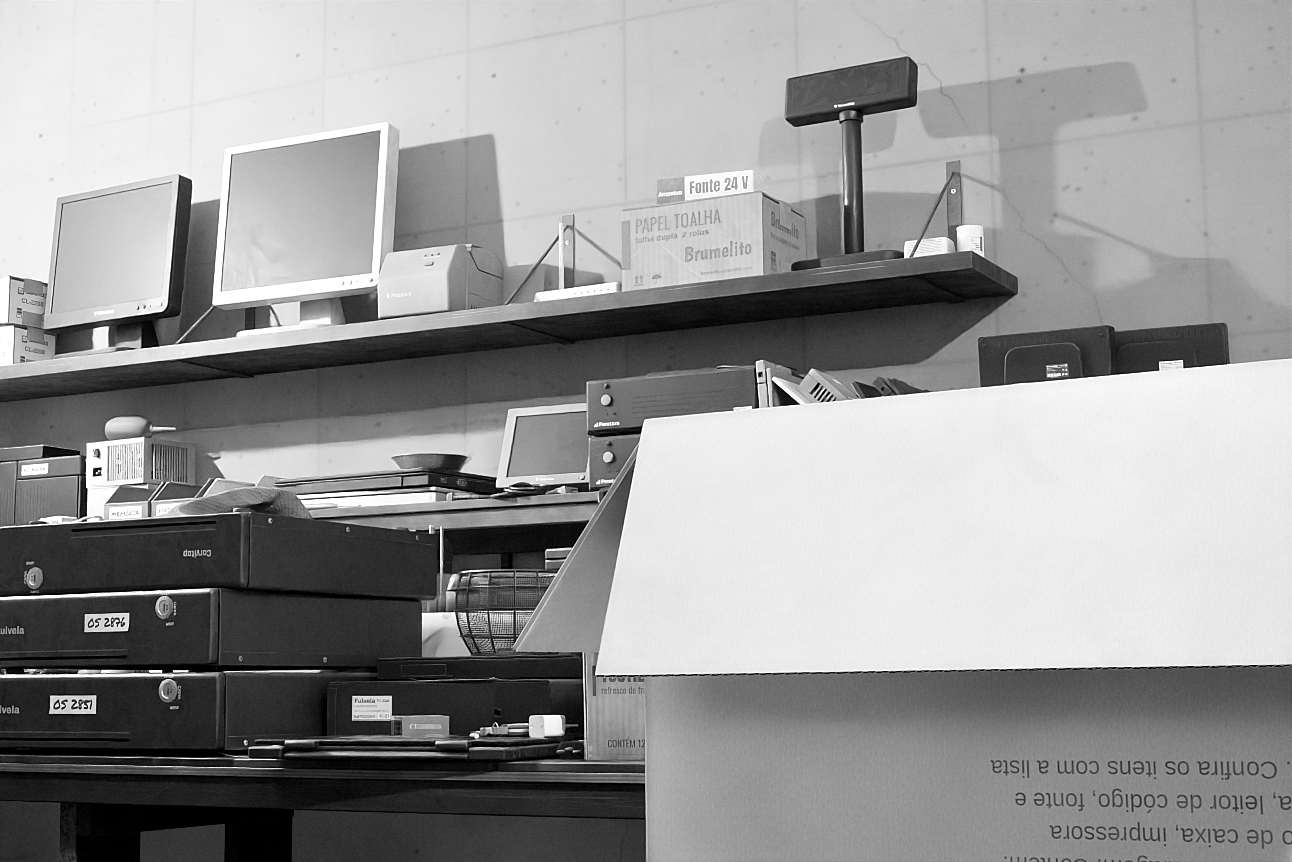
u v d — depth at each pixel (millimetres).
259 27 3843
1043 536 1007
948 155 3124
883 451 1080
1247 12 2921
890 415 1089
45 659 2477
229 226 3636
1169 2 2980
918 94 3160
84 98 4050
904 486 1063
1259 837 966
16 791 2390
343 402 3640
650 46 3411
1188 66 2955
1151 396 1011
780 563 1080
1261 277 2868
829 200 3214
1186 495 975
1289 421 966
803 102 3115
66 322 3801
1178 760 990
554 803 2030
